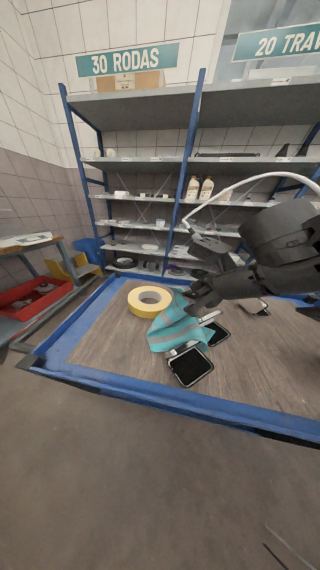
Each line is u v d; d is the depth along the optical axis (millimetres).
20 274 1337
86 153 1389
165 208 1592
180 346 243
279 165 935
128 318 380
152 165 1105
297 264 116
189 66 927
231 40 1408
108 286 523
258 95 756
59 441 591
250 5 1218
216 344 307
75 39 949
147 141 1230
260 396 235
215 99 801
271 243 126
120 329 345
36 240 812
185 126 1086
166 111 926
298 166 933
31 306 972
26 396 719
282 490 513
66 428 625
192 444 602
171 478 524
